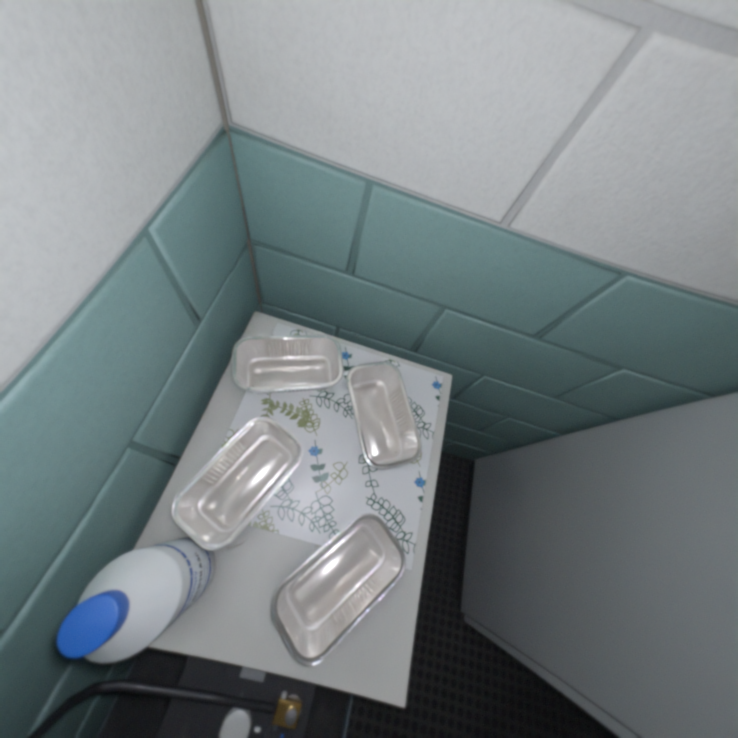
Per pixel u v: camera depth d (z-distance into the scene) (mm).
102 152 274
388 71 338
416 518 606
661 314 525
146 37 288
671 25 282
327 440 631
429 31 308
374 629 528
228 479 568
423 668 1227
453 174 409
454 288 585
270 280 701
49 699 486
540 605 904
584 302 545
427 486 635
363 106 369
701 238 412
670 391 699
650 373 661
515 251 485
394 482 624
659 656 631
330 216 513
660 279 476
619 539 749
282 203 513
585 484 876
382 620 535
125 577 338
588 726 1272
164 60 310
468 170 401
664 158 350
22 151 224
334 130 399
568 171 377
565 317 586
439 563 1375
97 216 284
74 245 272
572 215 418
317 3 312
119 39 266
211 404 615
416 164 410
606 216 411
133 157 303
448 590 1342
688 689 587
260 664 486
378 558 567
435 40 311
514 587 1017
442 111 355
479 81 328
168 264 401
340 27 320
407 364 734
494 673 1268
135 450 458
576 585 818
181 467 564
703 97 309
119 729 653
